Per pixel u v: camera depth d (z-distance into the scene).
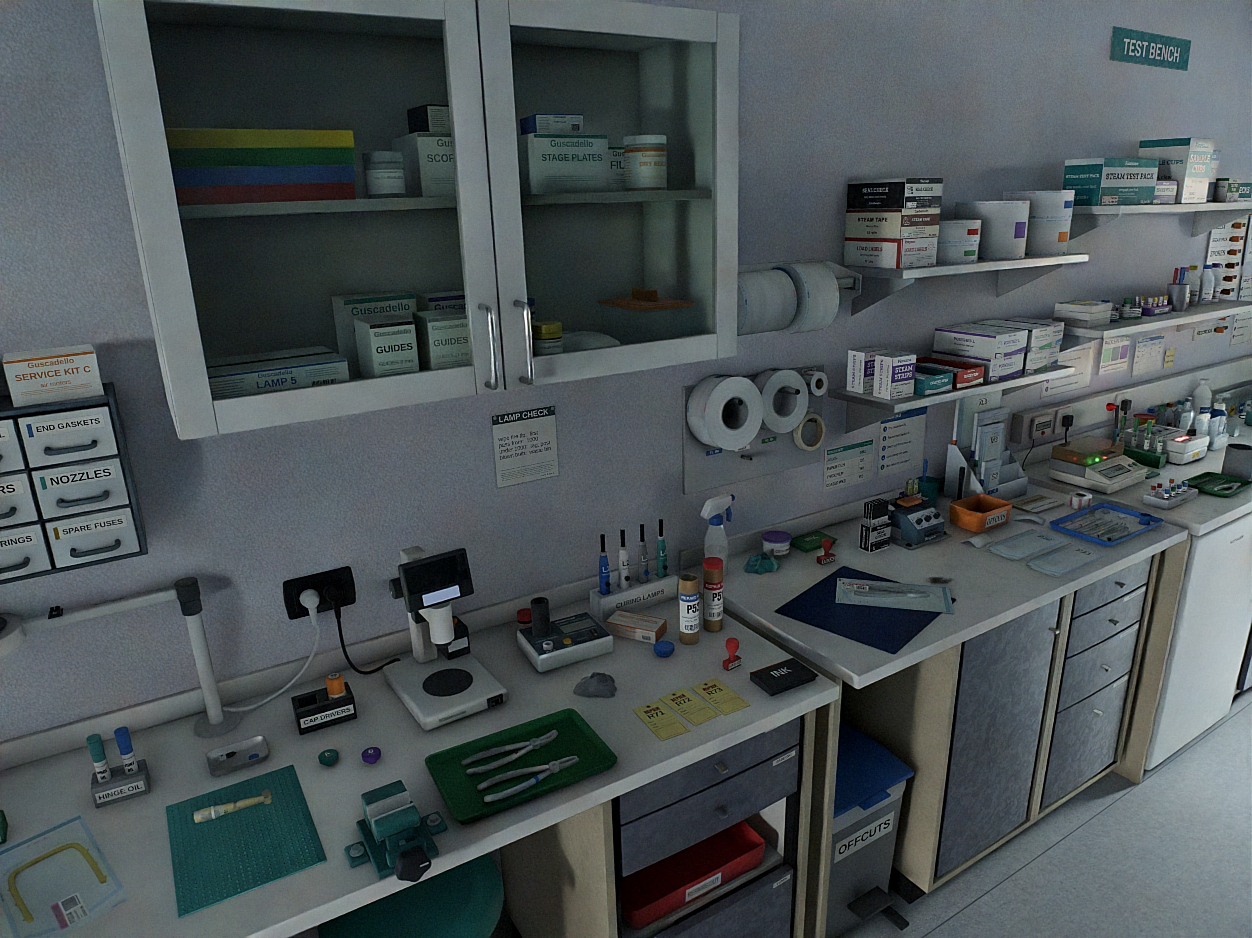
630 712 1.519
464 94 1.232
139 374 1.377
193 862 1.183
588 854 1.513
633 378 1.899
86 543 1.262
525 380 1.375
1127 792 2.527
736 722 1.478
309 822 1.259
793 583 2.008
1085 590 2.134
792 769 1.668
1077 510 2.400
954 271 2.037
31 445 1.192
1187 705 2.583
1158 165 2.596
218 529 1.505
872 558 2.131
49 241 1.265
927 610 1.846
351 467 1.607
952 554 2.136
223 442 1.473
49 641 1.402
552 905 1.755
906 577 2.017
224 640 1.560
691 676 1.628
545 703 1.555
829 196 2.071
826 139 2.021
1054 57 2.394
